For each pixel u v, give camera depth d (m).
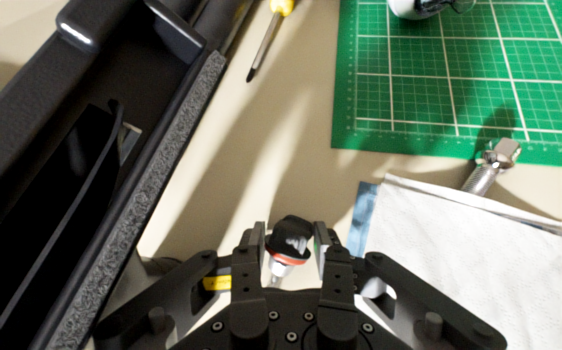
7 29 0.312
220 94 0.245
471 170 0.193
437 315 0.087
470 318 0.086
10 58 0.290
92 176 0.077
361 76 0.235
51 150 0.078
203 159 0.218
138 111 0.094
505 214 0.173
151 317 0.089
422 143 0.203
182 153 0.091
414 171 0.197
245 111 0.234
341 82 0.234
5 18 0.321
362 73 0.236
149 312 0.091
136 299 0.097
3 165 0.063
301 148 0.214
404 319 0.103
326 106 0.228
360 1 0.275
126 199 0.079
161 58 0.101
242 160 0.215
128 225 0.072
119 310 0.092
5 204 0.071
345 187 0.197
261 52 0.248
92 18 0.072
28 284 0.066
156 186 0.078
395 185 0.192
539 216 0.173
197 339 0.080
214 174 0.212
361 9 0.270
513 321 0.150
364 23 0.262
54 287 0.073
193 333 0.083
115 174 0.086
